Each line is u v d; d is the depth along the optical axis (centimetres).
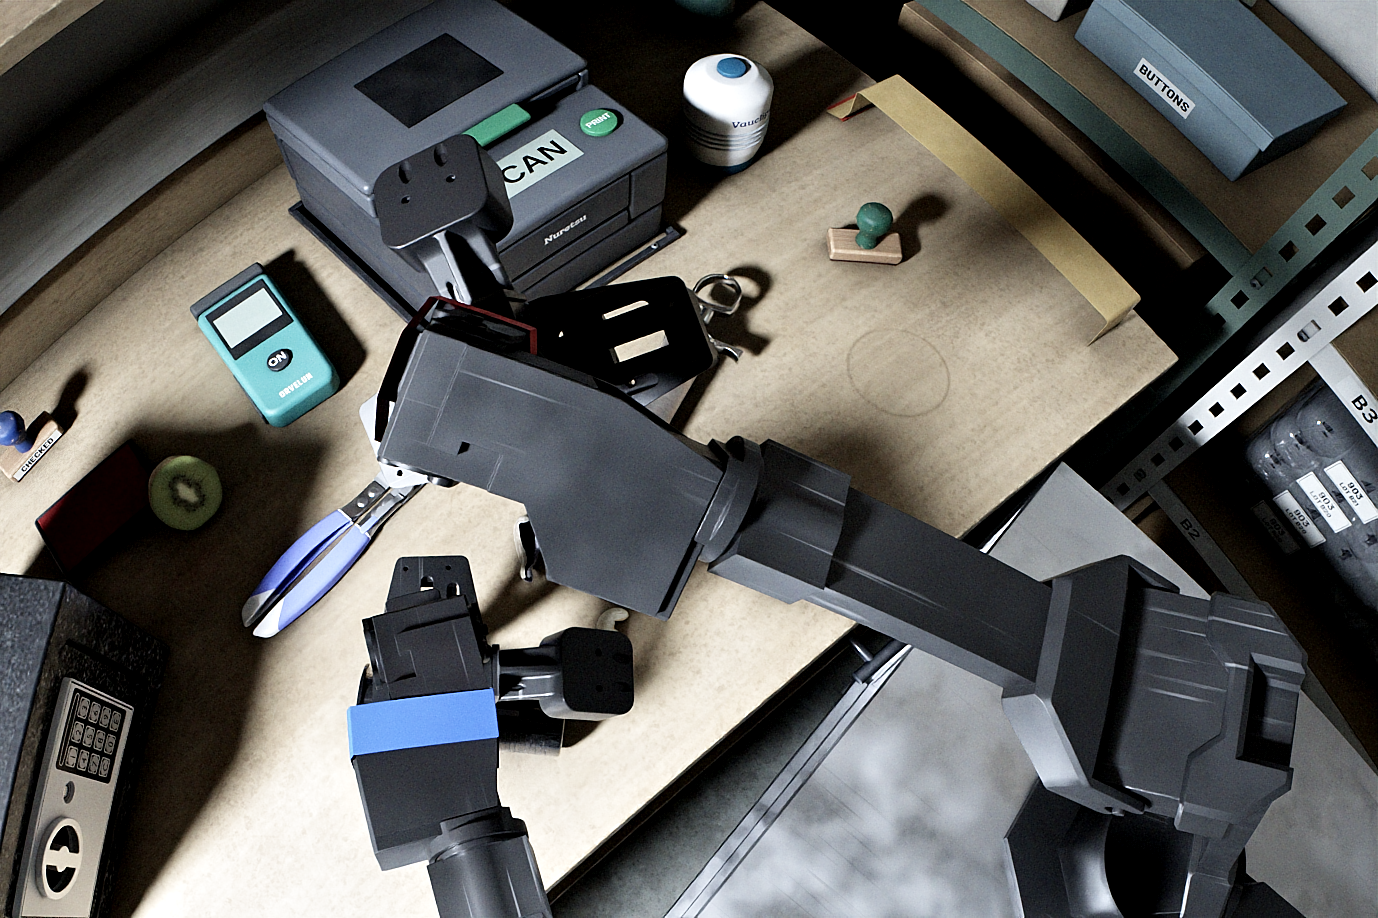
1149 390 102.5
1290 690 39.3
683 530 34.0
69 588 54.5
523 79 57.3
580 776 72.0
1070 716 39.1
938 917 79.1
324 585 70.0
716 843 162.7
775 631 72.7
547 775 71.9
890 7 105.4
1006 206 68.9
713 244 72.8
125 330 70.8
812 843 78.7
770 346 72.9
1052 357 73.9
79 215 57.8
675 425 72.5
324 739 71.3
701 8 69.5
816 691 163.6
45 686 54.8
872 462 73.1
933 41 87.4
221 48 52.6
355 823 71.4
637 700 72.2
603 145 59.7
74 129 52.0
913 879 79.0
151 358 70.9
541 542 33.6
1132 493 119.9
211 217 71.1
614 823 72.1
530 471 32.1
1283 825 80.5
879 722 79.0
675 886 162.4
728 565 35.6
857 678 85.9
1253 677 39.9
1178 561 129.9
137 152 56.5
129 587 70.7
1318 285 109.3
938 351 73.5
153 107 53.5
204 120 58.2
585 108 59.7
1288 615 113.8
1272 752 39.5
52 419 68.8
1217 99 67.6
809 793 78.8
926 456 73.3
